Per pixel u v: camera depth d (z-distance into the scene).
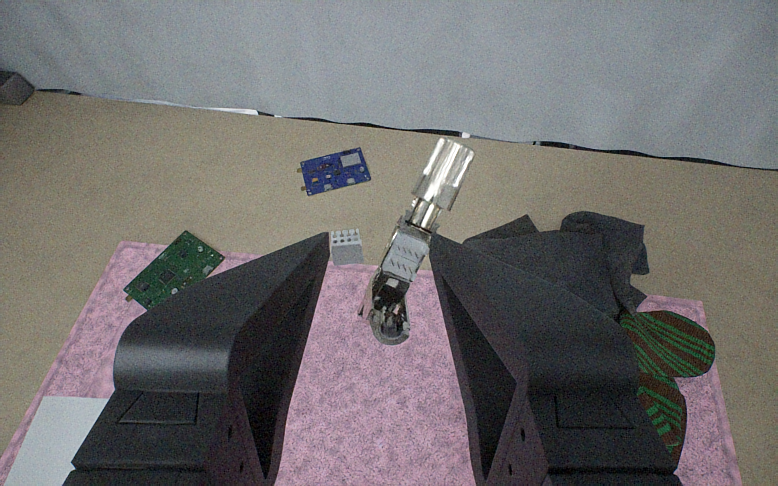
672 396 0.374
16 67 0.646
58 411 0.407
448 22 0.448
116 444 0.063
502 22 0.432
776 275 0.443
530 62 0.461
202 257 0.487
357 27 0.474
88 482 0.059
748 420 0.374
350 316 0.442
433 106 0.549
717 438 0.364
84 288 0.483
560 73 0.470
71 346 0.442
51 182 0.572
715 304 0.430
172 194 0.548
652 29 0.407
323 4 0.453
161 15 0.510
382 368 0.412
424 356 0.416
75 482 0.060
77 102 0.657
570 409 0.069
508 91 0.499
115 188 0.559
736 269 0.449
